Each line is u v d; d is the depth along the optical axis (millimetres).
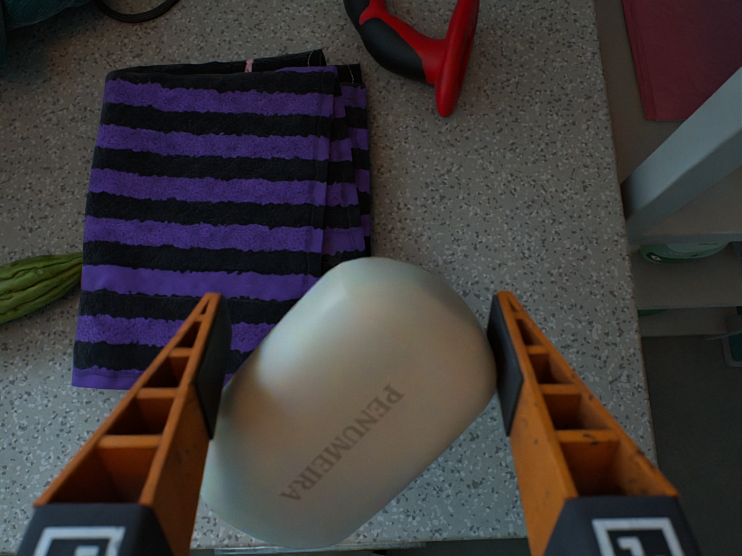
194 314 148
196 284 372
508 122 431
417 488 374
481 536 368
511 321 148
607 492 125
